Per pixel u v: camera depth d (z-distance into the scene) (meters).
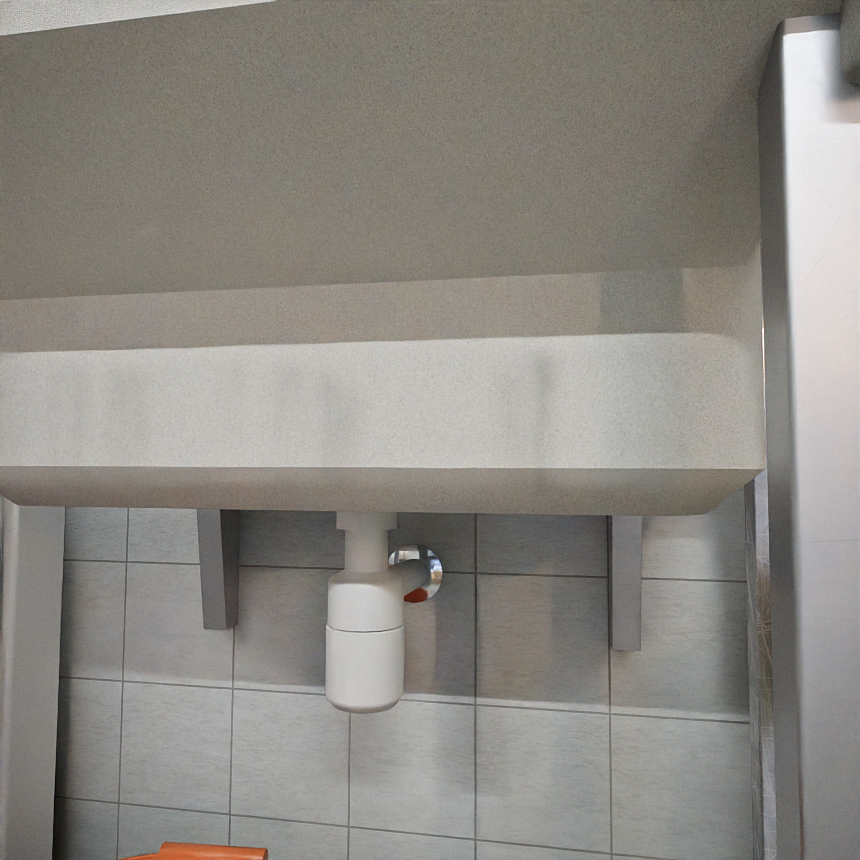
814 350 0.268
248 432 0.465
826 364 0.267
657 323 0.420
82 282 0.479
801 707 0.262
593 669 0.782
